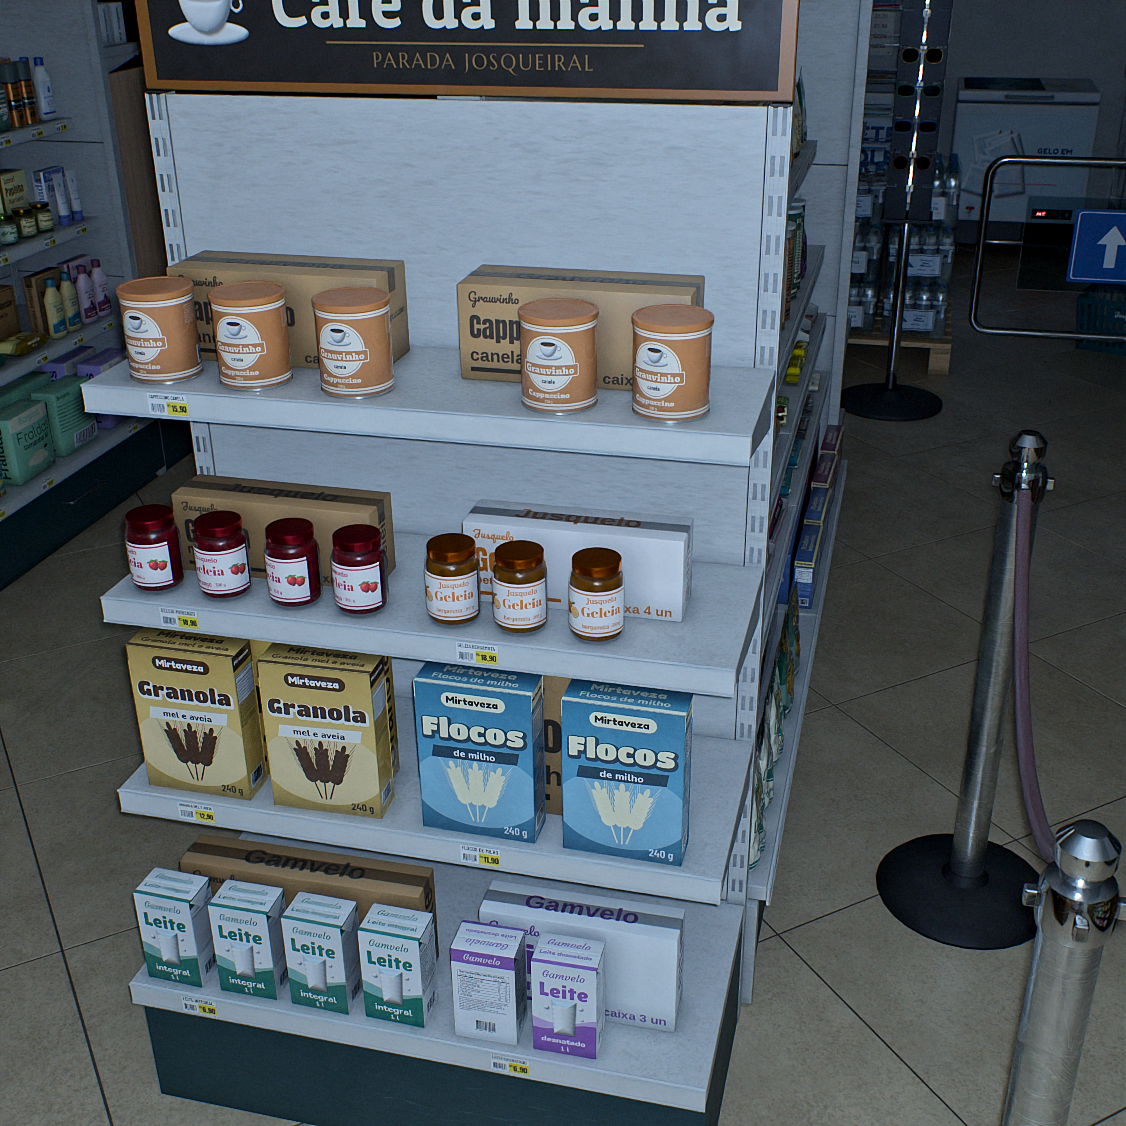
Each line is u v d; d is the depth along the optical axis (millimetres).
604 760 1795
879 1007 2392
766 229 1772
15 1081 2264
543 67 1760
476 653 1799
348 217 1911
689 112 1735
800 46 3610
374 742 1886
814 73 3630
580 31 1730
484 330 1786
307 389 1793
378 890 2025
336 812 1955
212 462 2139
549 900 2000
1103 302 5702
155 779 2015
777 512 2928
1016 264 7214
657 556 1796
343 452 2074
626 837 1841
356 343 1723
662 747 1763
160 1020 2157
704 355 1639
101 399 1824
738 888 2237
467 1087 2048
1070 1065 1386
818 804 2930
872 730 3189
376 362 1746
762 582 1970
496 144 1815
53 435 4083
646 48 1719
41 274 4095
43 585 3925
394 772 2030
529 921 1969
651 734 1759
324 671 1852
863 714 3252
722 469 1932
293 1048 2107
